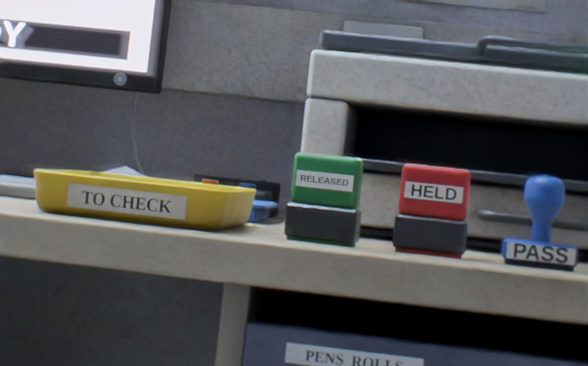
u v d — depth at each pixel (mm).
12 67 1488
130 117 1632
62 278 1558
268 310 1142
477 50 1248
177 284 1543
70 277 1557
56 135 1639
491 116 1217
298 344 971
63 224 994
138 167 1531
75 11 1487
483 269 957
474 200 1186
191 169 1616
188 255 981
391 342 964
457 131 1417
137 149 1626
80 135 1636
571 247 1000
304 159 1032
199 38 1587
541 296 950
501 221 1135
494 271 956
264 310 1111
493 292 954
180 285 1542
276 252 974
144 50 1473
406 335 1355
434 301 958
